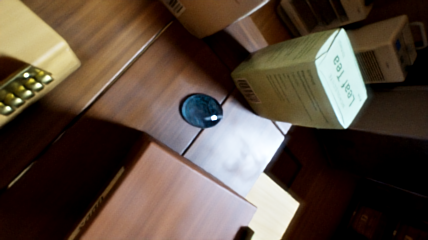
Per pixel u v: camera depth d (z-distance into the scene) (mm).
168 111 158
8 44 68
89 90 130
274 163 1283
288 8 1096
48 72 86
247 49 188
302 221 1518
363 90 136
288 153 1338
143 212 98
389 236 1822
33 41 71
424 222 1477
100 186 140
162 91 154
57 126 124
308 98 130
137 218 97
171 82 156
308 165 1467
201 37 157
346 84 125
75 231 118
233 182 199
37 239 127
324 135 1414
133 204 95
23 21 69
